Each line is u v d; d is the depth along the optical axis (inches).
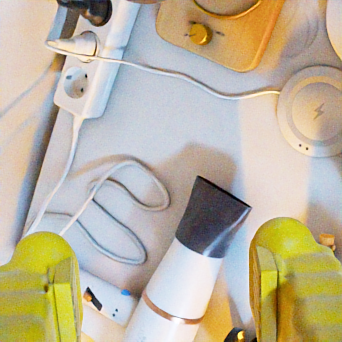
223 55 23.87
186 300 23.85
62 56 29.65
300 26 22.66
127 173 27.74
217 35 23.91
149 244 27.49
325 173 22.77
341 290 6.86
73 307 7.45
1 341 5.98
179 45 24.90
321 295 6.79
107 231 28.72
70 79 27.56
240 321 25.39
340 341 5.55
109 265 28.88
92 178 28.87
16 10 25.45
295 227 8.36
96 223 29.03
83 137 28.91
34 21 26.74
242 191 24.74
